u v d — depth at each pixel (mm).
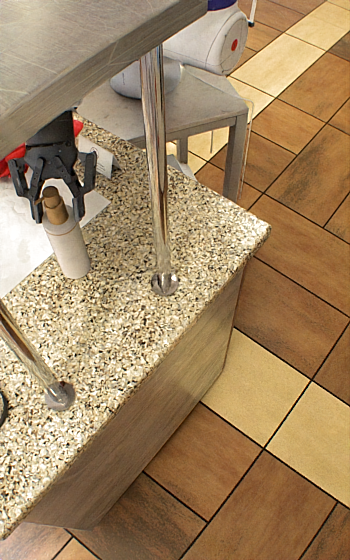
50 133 665
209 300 835
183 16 389
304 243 1974
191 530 1427
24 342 540
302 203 2082
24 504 659
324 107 2414
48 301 831
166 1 368
